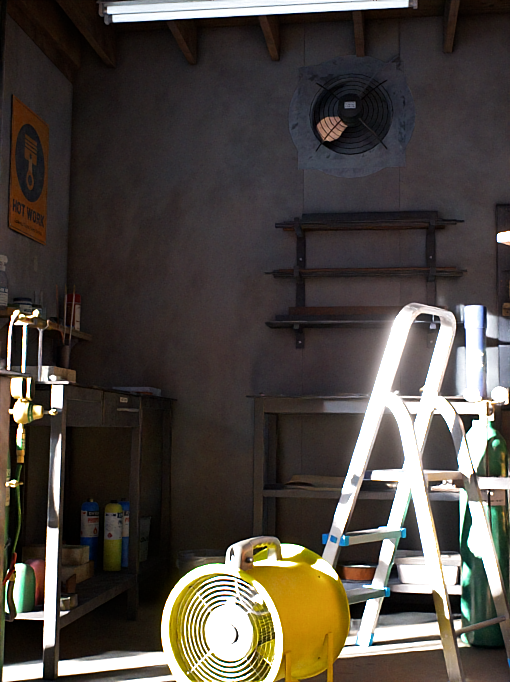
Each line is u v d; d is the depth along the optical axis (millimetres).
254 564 2550
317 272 4220
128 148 4573
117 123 4594
